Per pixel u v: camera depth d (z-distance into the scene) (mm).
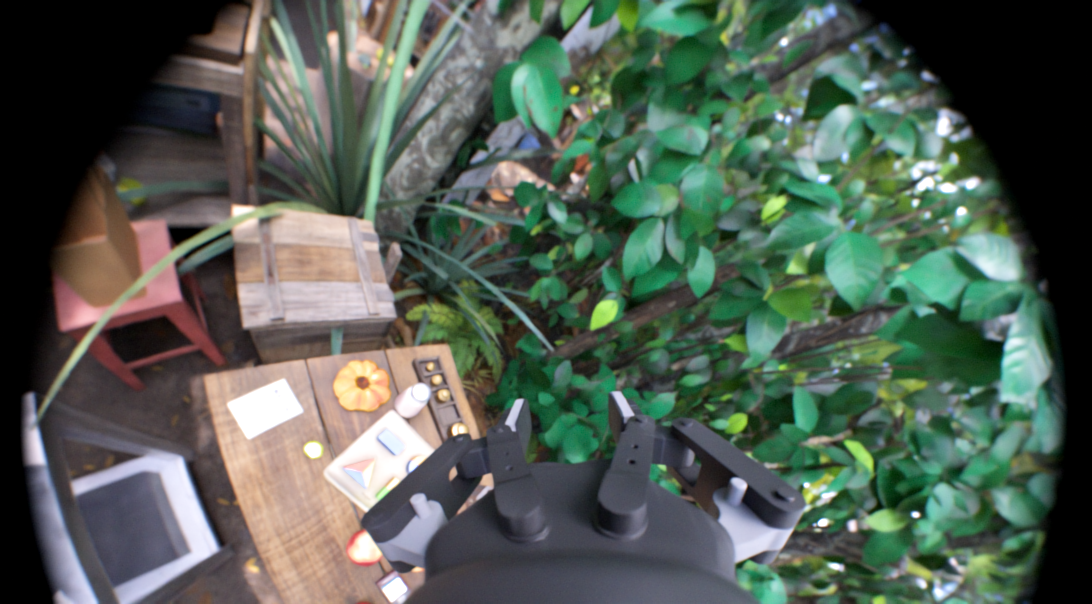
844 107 333
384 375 486
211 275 703
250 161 416
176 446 512
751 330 623
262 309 488
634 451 80
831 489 561
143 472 400
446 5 1156
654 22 375
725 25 307
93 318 266
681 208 598
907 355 388
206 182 453
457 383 645
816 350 804
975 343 201
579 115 3917
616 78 619
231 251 760
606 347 1338
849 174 401
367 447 454
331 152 1002
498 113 652
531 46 501
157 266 251
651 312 970
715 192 521
